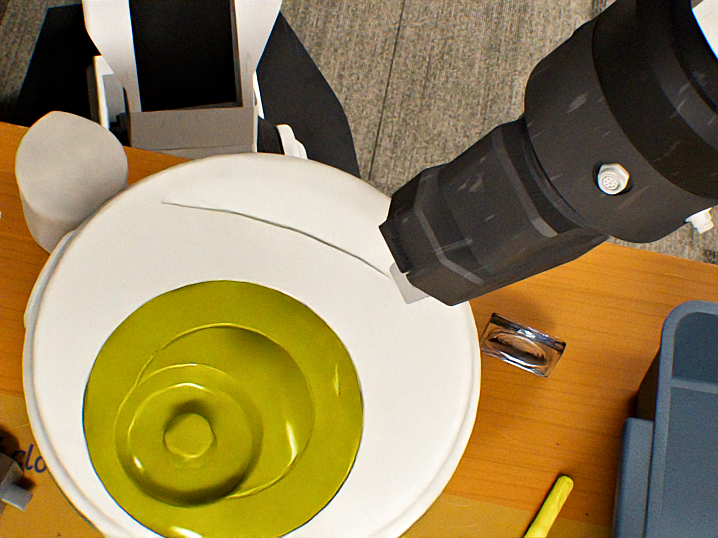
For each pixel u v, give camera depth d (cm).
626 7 47.9
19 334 84.8
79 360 69.0
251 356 69.9
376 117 193.0
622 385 86.9
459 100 195.4
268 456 67.7
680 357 84.2
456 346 71.1
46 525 79.9
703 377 86.3
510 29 201.4
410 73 196.6
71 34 174.9
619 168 48.6
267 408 68.8
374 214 73.9
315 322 71.0
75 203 80.8
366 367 70.2
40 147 82.1
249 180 74.1
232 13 107.2
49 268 72.6
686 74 46.0
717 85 45.8
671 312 78.4
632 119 47.2
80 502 67.2
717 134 46.2
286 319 70.9
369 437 68.6
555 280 89.6
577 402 86.1
